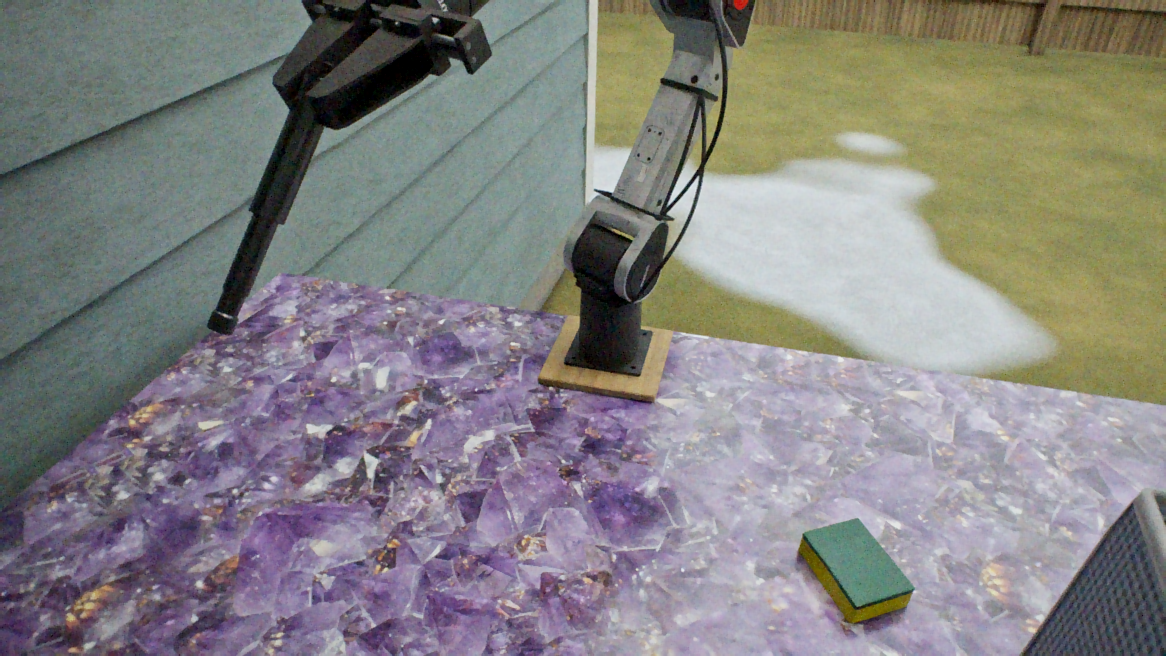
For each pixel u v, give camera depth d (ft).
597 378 2.780
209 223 3.203
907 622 2.002
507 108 6.492
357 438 2.536
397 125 4.687
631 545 2.192
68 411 2.701
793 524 2.271
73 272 2.619
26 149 2.376
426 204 5.242
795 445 2.557
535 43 6.870
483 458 2.472
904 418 2.686
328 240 4.106
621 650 1.916
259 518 2.243
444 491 2.348
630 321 2.732
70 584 2.040
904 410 2.723
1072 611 1.362
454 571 2.103
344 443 2.515
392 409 2.662
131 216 2.826
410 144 4.863
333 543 2.173
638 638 1.945
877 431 2.626
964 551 2.202
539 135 7.468
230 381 2.770
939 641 1.958
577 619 1.986
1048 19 17.982
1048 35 18.160
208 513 2.254
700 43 2.493
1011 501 2.369
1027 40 18.585
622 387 2.740
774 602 2.044
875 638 1.961
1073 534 2.264
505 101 6.317
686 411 2.690
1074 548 2.221
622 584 2.080
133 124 2.797
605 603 2.029
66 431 2.700
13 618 1.951
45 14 2.395
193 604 1.997
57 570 2.076
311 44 1.590
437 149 5.226
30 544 2.146
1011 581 2.118
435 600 2.024
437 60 1.584
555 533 2.221
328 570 2.096
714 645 1.933
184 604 1.997
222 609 1.987
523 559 2.142
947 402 2.766
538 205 7.769
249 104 3.367
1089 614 1.295
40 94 2.403
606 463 2.466
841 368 2.923
